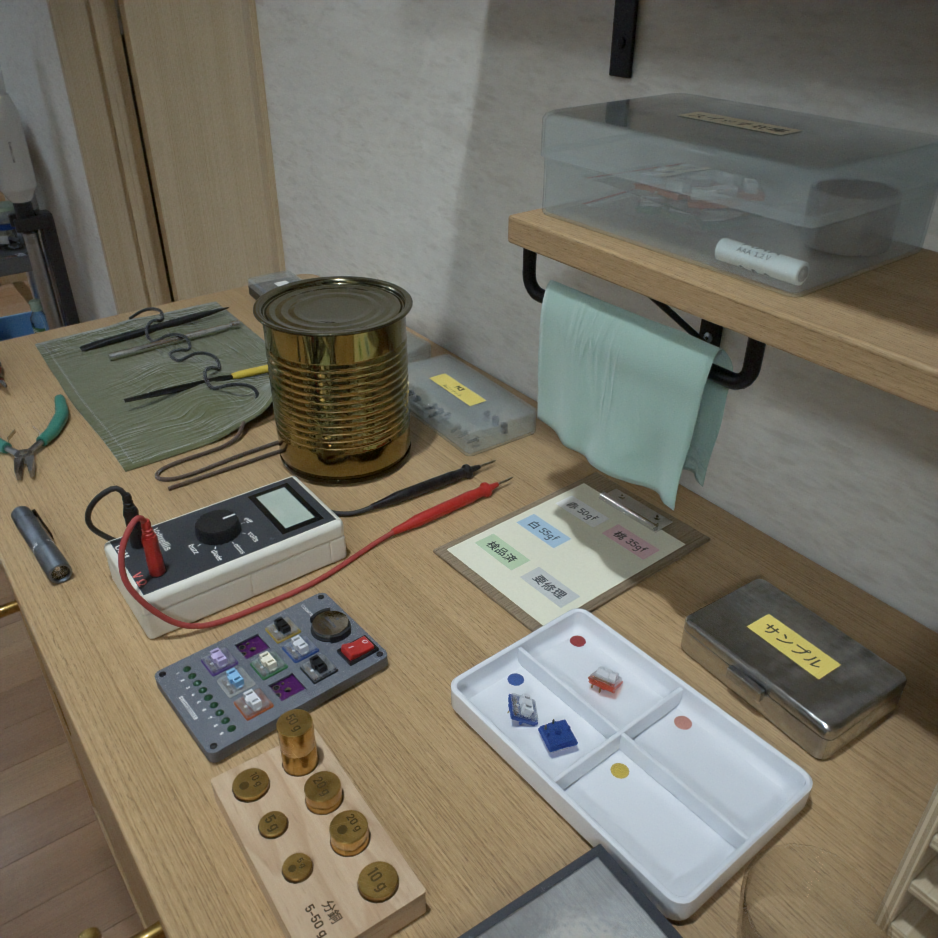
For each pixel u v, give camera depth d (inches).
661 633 19.02
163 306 35.52
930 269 15.63
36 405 28.06
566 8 22.22
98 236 70.40
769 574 20.79
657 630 19.10
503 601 19.76
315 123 34.91
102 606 19.71
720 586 20.40
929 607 19.25
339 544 20.87
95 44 62.17
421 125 29.04
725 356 15.81
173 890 13.86
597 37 21.70
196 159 68.78
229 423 26.66
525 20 23.54
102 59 62.52
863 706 16.06
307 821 14.29
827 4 16.79
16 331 94.87
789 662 17.03
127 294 71.49
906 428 18.32
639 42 20.71
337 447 23.24
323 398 22.47
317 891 13.24
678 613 19.58
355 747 16.33
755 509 22.50
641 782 15.49
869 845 14.59
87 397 28.41
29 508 22.42
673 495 17.07
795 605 18.48
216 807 15.19
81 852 48.64
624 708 16.97
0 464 24.94
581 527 22.21
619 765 15.80
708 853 14.29
